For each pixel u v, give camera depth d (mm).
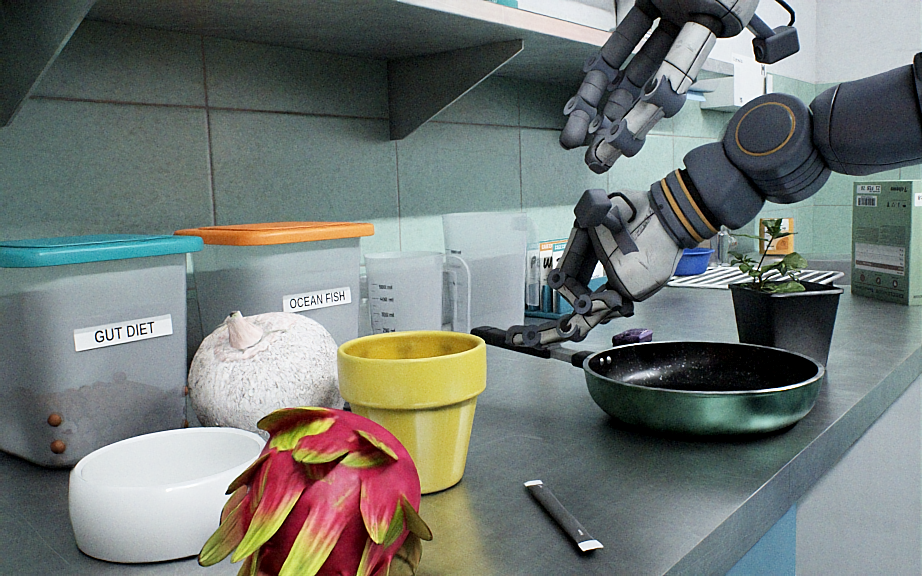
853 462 1339
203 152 904
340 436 400
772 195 606
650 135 1749
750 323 869
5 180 745
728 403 610
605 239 632
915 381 1268
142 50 843
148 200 855
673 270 626
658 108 486
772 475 557
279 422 416
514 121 1359
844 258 1953
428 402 517
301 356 595
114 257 609
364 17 826
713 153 599
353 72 1073
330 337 636
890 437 1299
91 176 807
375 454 402
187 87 885
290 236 740
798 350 844
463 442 552
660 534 470
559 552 452
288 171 997
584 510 508
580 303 639
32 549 477
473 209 1284
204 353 607
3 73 710
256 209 963
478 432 675
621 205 635
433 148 1203
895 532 1310
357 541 384
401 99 1110
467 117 1262
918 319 1123
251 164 954
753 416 614
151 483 551
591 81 542
